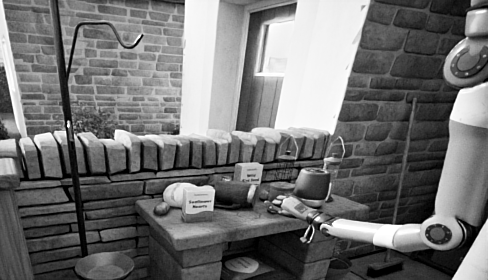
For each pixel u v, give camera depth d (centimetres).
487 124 68.3
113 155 144.2
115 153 144.1
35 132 472.0
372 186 230.4
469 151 71.8
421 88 203.6
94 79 471.3
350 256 262.4
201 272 141.8
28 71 433.8
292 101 213.8
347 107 185.2
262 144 174.3
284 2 234.7
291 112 216.3
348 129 193.6
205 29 282.7
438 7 177.6
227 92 300.8
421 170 246.3
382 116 200.3
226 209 148.3
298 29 198.9
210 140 163.4
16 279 49.4
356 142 203.3
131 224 164.6
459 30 192.8
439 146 240.9
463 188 74.2
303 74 202.1
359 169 216.0
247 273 171.0
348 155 205.0
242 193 142.2
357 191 226.2
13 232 45.8
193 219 132.3
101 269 128.2
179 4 470.2
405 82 194.4
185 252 132.9
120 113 509.2
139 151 146.9
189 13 299.7
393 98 197.1
